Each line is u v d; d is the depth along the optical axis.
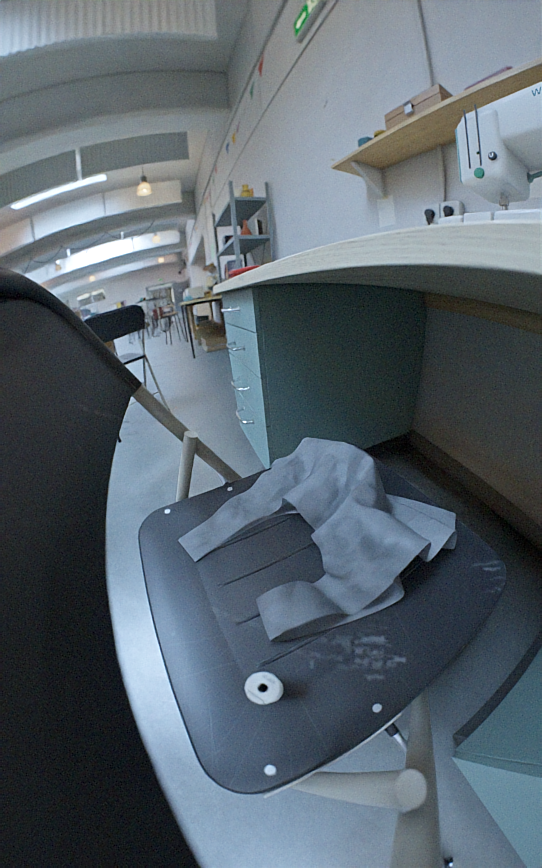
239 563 0.269
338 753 0.092
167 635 0.189
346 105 0.529
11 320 0.122
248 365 0.810
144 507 0.940
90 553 0.096
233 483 0.383
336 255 0.217
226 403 1.725
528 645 0.306
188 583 0.245
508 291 0.159
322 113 0.661
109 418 0.207
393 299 0.729
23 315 0.138
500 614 0.412
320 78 0.494
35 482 0.091
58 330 0.184
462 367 0.762
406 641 0.165
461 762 0.131
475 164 0.150
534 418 0.523
